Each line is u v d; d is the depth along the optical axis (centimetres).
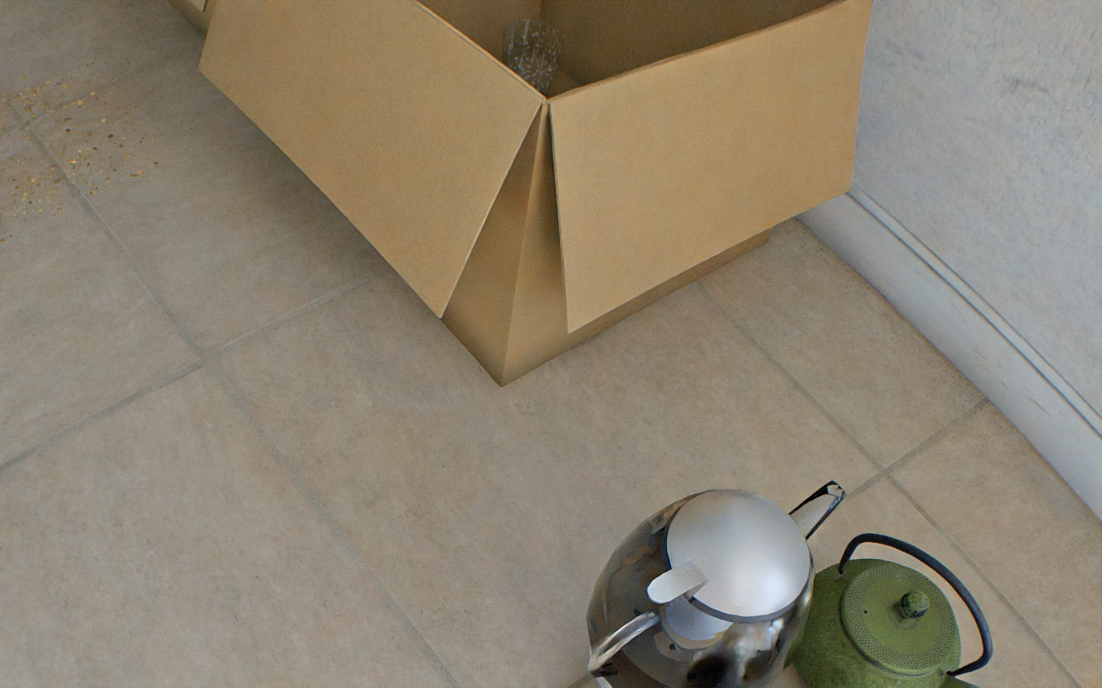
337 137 70.9
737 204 72.8
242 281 87.7
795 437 84.2
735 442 83.6
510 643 75.2
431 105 63.1
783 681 75.1
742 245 90.3
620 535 79.4
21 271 87.3
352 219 73.0
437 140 63.9
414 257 69.6
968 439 85.4
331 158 72.2
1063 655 77.5
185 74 99.8
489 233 71.5
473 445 82.1
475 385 84.5
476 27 95.1
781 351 87.9
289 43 70.7
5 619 73.7
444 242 66.9
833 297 91.0
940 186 78.3
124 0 105.7
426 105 63.4
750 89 65.4
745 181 71.6
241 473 79.8
